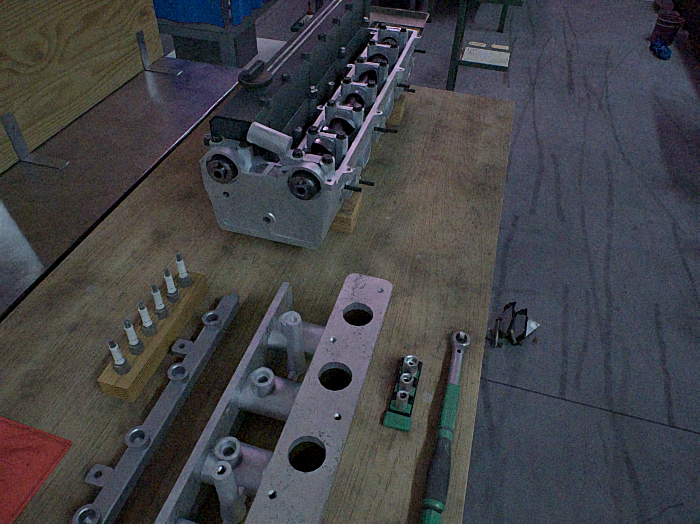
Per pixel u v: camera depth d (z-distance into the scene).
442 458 0.613
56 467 0.614
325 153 0.798
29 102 1.110
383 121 1.044
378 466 0.628
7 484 0.598
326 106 0.879
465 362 0.741
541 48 3.874
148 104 1.315
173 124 1.248
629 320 1.978
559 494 1.494
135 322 0.774
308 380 0.574
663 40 3.959
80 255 0.873
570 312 1.997
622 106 3.243
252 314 0.793
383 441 0.651
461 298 0.830
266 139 0.752
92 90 1.281
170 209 0.968
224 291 0.825
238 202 0.818
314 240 0.822
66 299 0.802
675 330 1.949
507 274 2.136
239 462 0.564
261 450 0.582
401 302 0.820
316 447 0.541
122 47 1.351
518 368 1.803
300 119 0.936
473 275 0.868
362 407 0.685
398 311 0.806
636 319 1.982
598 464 1.563
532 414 1.677
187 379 0.677
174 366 0.676
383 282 0.685
